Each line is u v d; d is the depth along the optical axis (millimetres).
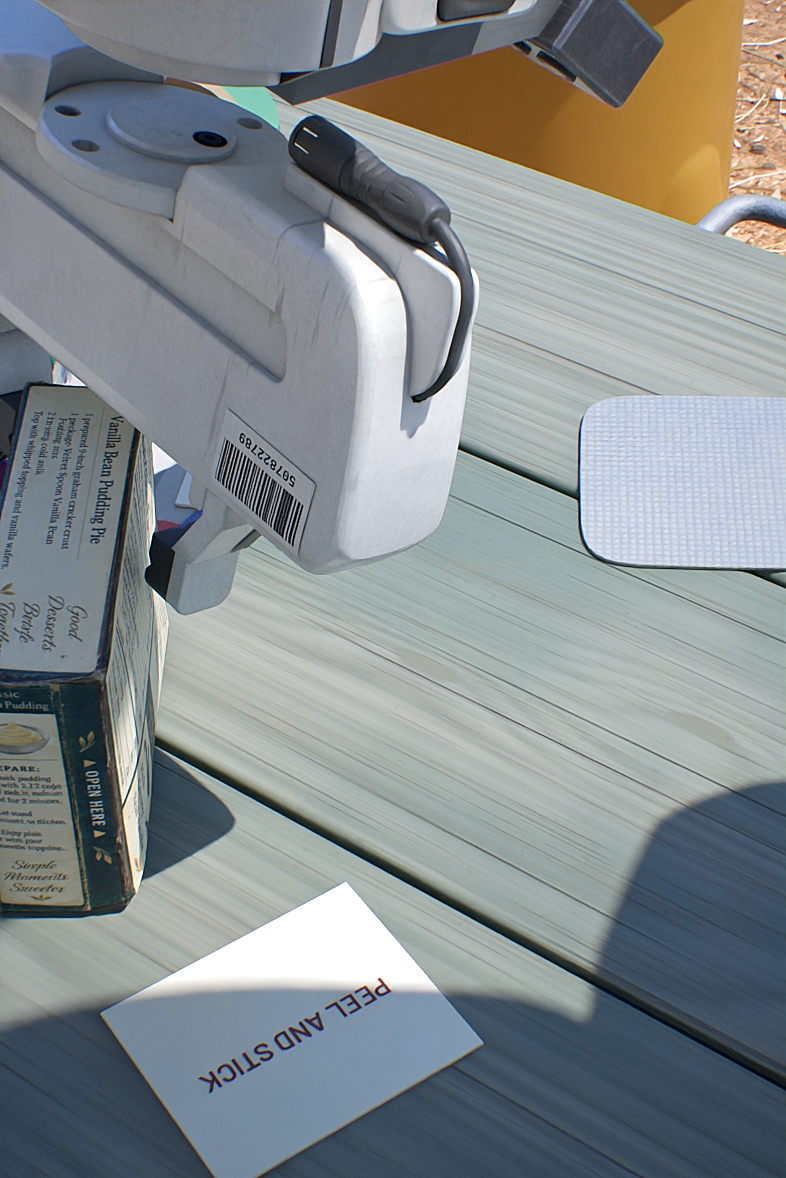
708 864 563
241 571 655
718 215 802
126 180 496
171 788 589
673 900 554
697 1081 513
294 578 652
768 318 743
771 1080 517
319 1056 520
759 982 534
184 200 494
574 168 1530
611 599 640
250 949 545
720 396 709
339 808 582
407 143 839
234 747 600
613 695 610
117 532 535
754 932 545
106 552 530
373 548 492
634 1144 501
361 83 539
